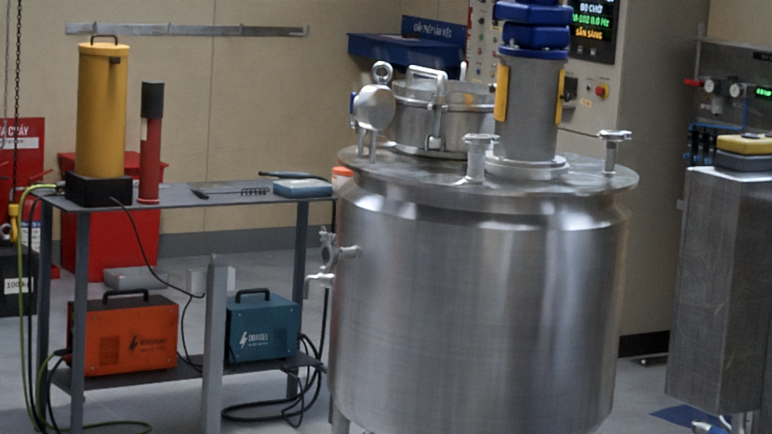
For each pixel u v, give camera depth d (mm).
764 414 2809
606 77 6596
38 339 5394
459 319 3812
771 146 2784
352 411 4011
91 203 5069
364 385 3958
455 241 3783
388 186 3893
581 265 3855
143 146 5159
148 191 5180
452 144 4078
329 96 8427
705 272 2769
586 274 3870
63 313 6936
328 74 8399
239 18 8062
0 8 7401
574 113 6770
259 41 8146
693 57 6720
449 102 4073
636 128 6626
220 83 8074
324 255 3900
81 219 5062
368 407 3954
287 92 8288
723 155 2794
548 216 3817
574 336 3885
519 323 3816
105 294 5404
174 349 5504
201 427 5479
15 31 7460
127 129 7852
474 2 7299
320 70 8368
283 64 8245
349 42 8388
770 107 6347
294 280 5893
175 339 5499
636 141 6640
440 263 3801
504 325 3812
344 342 4019
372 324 3920
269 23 8157
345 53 8429
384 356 3905
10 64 7477
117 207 5108
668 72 6661
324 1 8303
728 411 2778
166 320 5467
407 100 4097
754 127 6421
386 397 3914
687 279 2806
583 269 3861
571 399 3919
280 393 6043
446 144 4079
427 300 3826
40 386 5414
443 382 3845
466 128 4075
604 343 3978
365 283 3928
